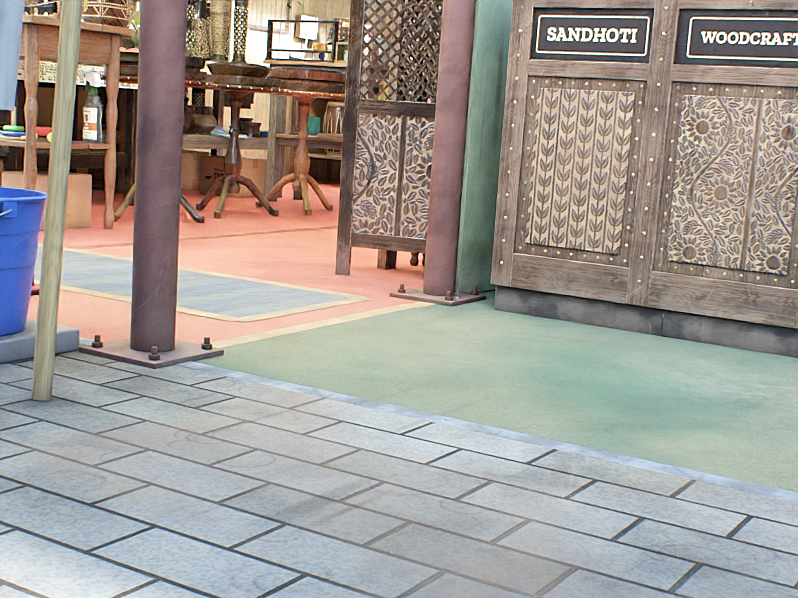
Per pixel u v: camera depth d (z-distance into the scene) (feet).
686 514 5.055
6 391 6.364
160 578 4.011
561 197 9.764
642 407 6.975
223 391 6.682
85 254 12.056
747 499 5.322
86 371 6.947
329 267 12.324
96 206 17.412
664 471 5.665
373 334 8.725
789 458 6.066
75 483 4.933
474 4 10.250
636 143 9.395
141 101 7.215
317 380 7.117
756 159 8.887
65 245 12.693
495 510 4.943
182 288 10.275
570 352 8.532
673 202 9.262
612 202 9.531
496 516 4.868
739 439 6.382
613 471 5.621
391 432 6.052
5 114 17.754
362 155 11.606
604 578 4.273
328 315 9.421
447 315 9.787
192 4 19.218
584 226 9.681
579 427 6.412
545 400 6.990
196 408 6.272
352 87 11.520
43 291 6.153
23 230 7.011
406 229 11.597
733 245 9.044
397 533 4.594
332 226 16.713
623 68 9.360
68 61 6.041
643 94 9.324
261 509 4.765
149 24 7.114
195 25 19.745
